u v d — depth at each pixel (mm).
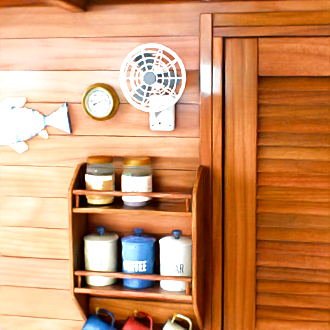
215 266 1855
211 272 1861
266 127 1797
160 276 1772
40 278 1983
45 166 1935
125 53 1844
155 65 1679
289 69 1760
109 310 1931
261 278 1849
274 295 1860
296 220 1817
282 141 1793
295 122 1789
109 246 1832
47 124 1911
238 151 1814
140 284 1815
